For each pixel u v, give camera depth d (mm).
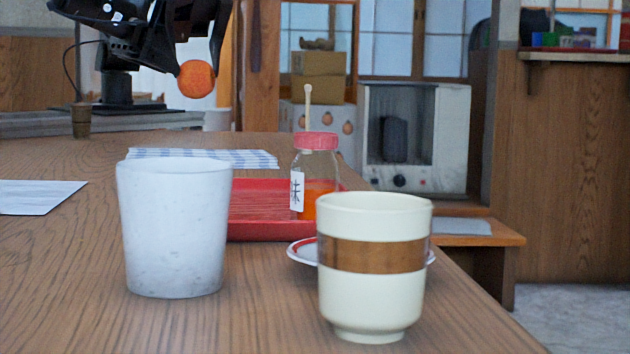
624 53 3565
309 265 620
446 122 3458
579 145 3299
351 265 485
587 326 2844
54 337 496
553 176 3307
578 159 3307
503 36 3212
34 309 547
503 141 3270
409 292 493
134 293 588
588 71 3262
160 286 574
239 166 1218
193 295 580
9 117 1643
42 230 777
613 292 3264
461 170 3489
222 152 1377
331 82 3913
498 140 3267
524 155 3285
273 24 3123
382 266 482
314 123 3912
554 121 3277
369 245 480
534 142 3281
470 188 3731
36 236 752
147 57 1315
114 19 1272
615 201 3344
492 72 3289
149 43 1294
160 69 1335
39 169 1148
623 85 3282
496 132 3262
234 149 1432
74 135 1512
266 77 3148
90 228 791
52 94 3089
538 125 3273
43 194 949
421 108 3676
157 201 561
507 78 3237
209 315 544
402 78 6880
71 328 512
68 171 1137
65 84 3088
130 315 540
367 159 3633
